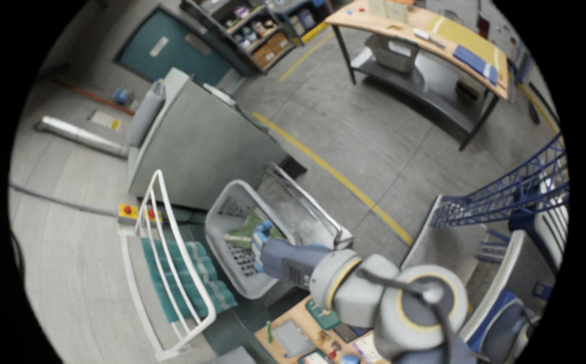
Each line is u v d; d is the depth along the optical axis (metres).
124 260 0.487
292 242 0.618
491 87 0.331
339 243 0.759
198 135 0.804
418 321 0.068
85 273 0.281
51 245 0.169
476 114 0.742
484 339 0.099
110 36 0.624
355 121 1.565
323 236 0.806
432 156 1.171
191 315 0.449
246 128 0.977
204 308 0.512
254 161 1.205
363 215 1.390
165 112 0.602
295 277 0.177
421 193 1.185
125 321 0.307
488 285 0.659
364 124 1.517
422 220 1.146
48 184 0.230
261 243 0.210
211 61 2.067
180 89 0.580
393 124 1.381
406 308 0.080
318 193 1.612
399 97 1.377
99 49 0.626
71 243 0.280
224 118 0.839
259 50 1.990
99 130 0.791
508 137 0.680
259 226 0.255
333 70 1.795
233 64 2.253
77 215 0.372
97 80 0.921
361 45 1.673
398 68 1.093
